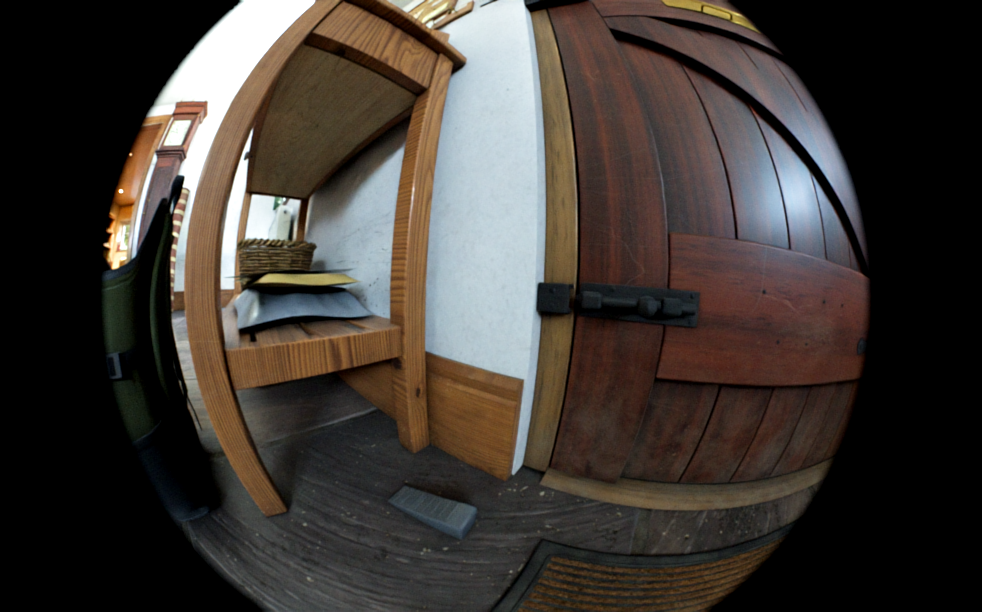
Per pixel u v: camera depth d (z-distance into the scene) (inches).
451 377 13.65
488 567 5.38
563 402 12.10
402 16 6.64
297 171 20.64
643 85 8.09
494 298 12.49
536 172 10.79
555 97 10.72
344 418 16.19
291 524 4.69
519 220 11.49
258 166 16.00
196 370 3.48
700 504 5.56
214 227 4.08
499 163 11.93
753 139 4.56
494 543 6.88
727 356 6.79
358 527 6.47
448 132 14.00
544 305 11.19
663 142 8.43
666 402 9.22
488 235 12.54
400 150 17.11
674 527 5.09
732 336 6.68
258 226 61.29
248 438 5.03
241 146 4.12
